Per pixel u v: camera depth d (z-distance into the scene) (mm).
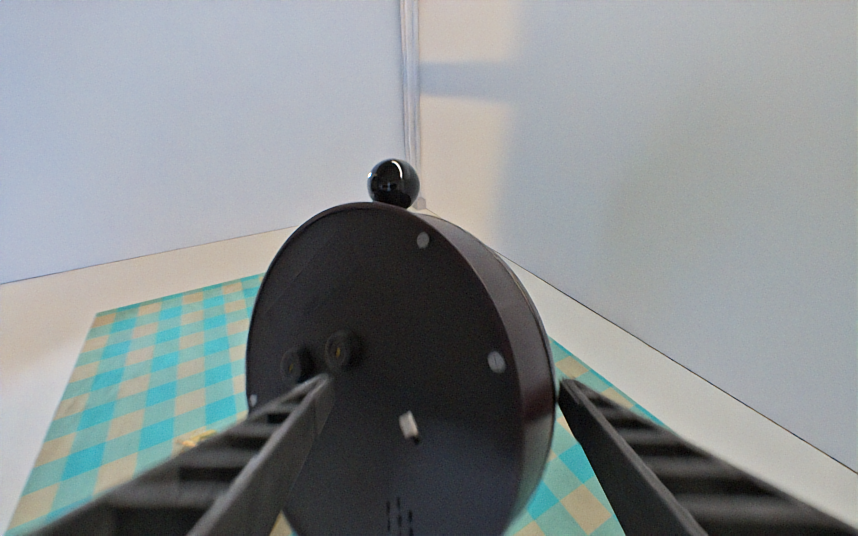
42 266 667
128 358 476
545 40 512
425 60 793
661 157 416
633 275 484
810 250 325
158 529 64
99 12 567
